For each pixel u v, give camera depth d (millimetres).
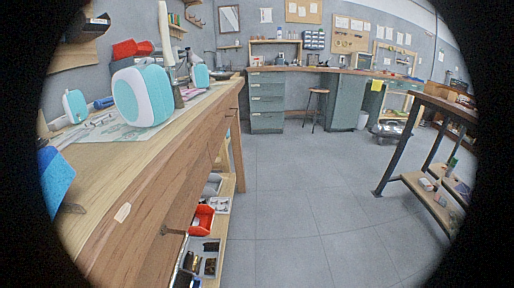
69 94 185
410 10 1504
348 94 1763
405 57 1955
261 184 1219
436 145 792
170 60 193
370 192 1049
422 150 1504
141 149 121
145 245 73
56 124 196
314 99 2416
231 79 706
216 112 257
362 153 1553
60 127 209
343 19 1753
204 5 1425
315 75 2224
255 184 1221
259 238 811
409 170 1210
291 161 1490
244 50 2056
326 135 1986
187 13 1031
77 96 202
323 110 2217
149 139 139
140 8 540
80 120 211
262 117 1928
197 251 584
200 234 647
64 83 262
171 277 103
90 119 238
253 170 1385
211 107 237
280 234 828
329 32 1897
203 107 239
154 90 140
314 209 973
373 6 1615
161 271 128
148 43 524
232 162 1506
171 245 161
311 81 2272
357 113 1887
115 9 391
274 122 1962
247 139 1949
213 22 1823
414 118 685
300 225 873
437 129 2070
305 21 1826
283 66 1614
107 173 89
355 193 1061
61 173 50
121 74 123
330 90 1939
